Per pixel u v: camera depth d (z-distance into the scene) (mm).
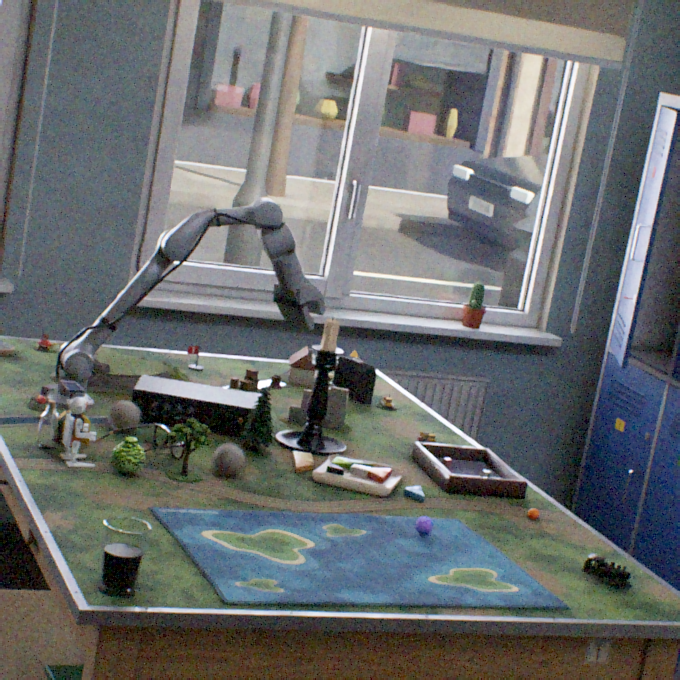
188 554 2965
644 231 5164
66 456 3403
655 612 3100
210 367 4414
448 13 5257
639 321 5490
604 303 5857
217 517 3193
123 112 5094
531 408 5867
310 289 3935
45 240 5114
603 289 5841
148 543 2991
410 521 3376
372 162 5477
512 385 5816
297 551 3080
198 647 2792
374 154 5472
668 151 4977
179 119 5194
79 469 3348
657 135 5249
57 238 5126
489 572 3153
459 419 5718
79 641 2876
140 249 5283
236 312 5295
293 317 3969
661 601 3168
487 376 5772
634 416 5297
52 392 3809
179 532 3066
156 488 3313
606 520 5400
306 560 3040
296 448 3750
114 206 5161
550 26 5389
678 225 5445
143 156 5151
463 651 2976
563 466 5976
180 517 3155
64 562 2823
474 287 5624
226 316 5383
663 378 5161
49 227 5108
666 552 5063
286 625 2768
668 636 3048
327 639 2874
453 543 3289
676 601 3184
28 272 5122
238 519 3204
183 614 2697
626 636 3015
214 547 3024
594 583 3205
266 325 5439
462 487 3643
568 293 5797
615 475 5373
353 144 5414
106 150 5107
